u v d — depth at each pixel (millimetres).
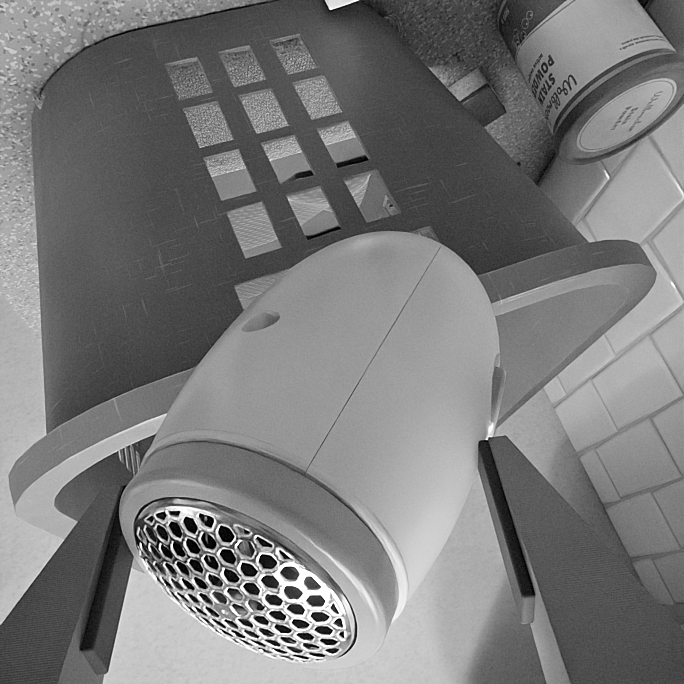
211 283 360
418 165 406
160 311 351
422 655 896
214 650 874
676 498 821
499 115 668
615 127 546
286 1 472
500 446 124
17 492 340
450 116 436
